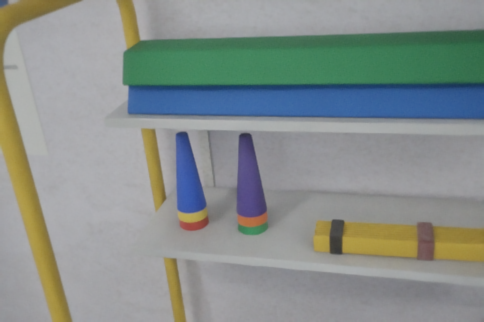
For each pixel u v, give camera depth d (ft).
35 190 2.996
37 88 4.838
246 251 3.862
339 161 4.392
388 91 3.182
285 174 4.570
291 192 4.548
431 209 4.135
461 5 3.677
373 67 3.123
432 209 4.134
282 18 4.018
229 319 5.435
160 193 4.607
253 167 3.859
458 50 3.010
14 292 6.080
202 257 3.906
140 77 3.486
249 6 4.043
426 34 3.221
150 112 3.582
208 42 3.524
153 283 5.490
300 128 3.282
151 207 5.084
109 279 5.623
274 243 3.919
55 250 5.642
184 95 3.519
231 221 4.230
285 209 4.317
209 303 5.412
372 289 4.842
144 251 4.022
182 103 3.523
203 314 5.497
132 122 3.569
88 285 5.739
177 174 4.033
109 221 5.288
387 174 4.334
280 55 3.258
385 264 3.599
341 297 4.966
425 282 4.671
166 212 4.438
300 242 3.902
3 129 2.790
